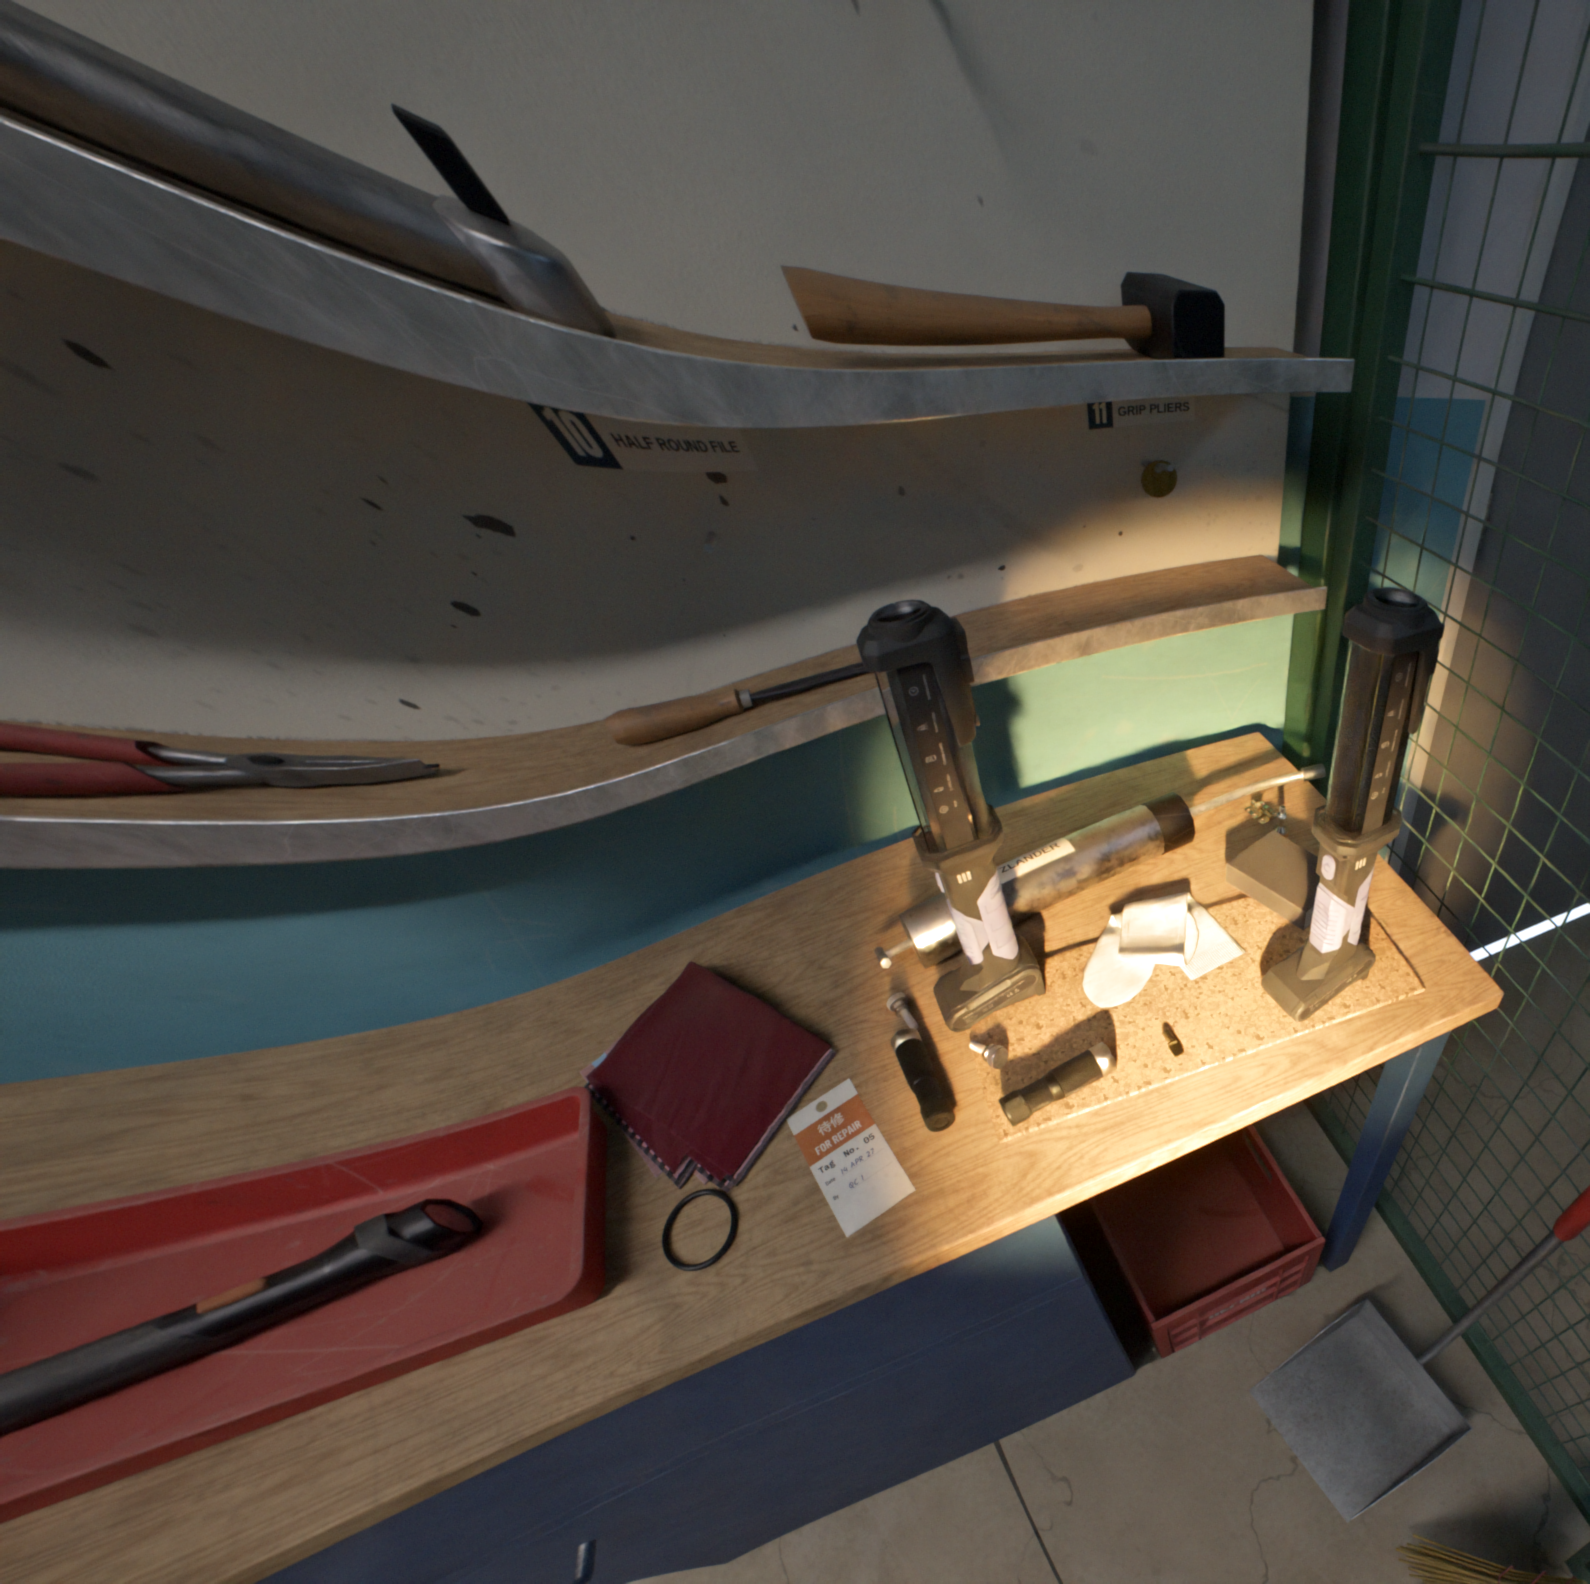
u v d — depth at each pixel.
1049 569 0.608
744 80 0.363
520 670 0.453
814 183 0.381
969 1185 0.555
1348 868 0.544
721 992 0.606
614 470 0.411
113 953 0.534
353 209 0.321
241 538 0.395
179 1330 0.425
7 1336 0.451
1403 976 0.692
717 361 0.331
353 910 0.551
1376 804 0.508
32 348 0.362
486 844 0.514
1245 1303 1.254
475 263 0.331
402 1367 0.421
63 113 0.308
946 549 0.545
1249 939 0.705
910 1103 0.589
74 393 0.368
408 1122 0.536
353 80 0.342
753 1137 0.549
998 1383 0.864
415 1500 0.412
